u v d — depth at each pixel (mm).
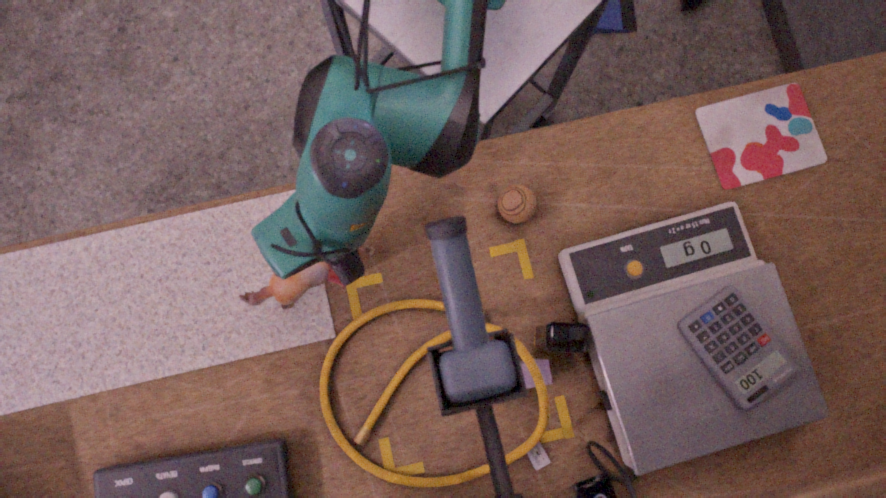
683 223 997
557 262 1030
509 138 1062
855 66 1090
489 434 623
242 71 2024
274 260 698
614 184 1052
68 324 1003
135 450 976
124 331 1002
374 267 1025
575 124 1067
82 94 2005
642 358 931
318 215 624
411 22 1258
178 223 1030
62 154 1974
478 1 627
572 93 2026
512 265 1029
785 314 943
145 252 1022
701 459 985
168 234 1027
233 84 2016
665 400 922
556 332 908
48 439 977
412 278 1023
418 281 1023
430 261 1028
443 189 1047
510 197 988
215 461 939
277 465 939
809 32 1903
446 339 986
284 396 992
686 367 929
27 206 1947
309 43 2041
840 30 1779
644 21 2067
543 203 1045
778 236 1041
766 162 1057
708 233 994
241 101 2008
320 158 579
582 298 977
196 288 1014
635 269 975
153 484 934
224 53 2032
